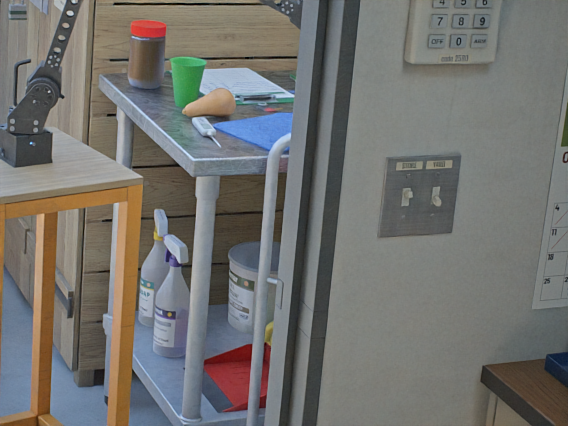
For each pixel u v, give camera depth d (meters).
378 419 2.211
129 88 3.663
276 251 3.983
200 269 3.316
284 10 3.143
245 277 3.874
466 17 2.010
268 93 3.715
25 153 3.159
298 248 2.112
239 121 3.461
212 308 4.060
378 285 2.133
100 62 3.822
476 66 2.078
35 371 3.613
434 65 2.051
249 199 4.117
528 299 2.247
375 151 2.059
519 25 2.083
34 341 3.596
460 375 2.244
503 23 2.072
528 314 2.256
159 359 3.730
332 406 2.171
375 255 2.115
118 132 3.781
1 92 4.673
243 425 3.485
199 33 3.901
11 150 3.158
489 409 2.249
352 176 2.058
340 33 1.977
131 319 3.271
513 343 2.263
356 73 2.008
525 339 2.269
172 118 3.451
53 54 3.128
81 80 3.849
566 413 2.099
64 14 3.103
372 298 2.137
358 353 2.158
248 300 3.889
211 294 4.168
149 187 3.989
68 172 3.157
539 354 2.290
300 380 2.151
